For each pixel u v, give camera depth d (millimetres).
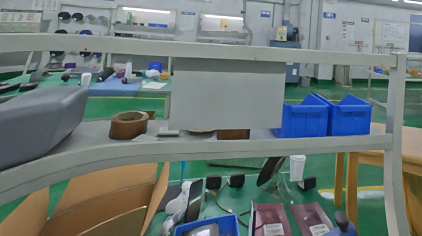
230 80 794
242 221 1164
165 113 3114
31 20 5723
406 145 2128
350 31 8462
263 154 774
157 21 6900
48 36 648
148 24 6582
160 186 1044
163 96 5309
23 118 655
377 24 8759
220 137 804
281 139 794
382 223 2441
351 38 8459
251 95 809
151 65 6187
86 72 3267
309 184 1392
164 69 6884
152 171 1178
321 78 7807
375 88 7829
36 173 636
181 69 758
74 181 1110
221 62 790
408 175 2409
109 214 1121
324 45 7892
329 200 2569
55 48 650
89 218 1105
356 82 8415
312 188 1402
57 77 3239
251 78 812
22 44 637
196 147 723
